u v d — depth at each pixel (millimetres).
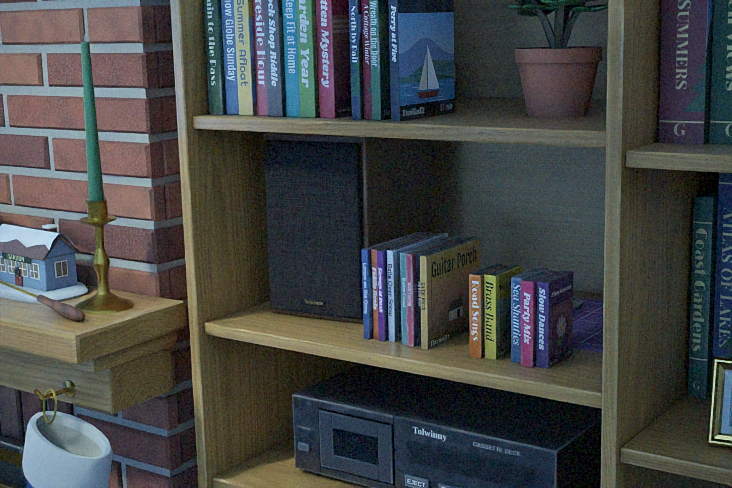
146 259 1728
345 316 1603
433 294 1474
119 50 1691
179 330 1775
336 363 1922
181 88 1566
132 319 1606
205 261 1632
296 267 1628
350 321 1615
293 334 1565
